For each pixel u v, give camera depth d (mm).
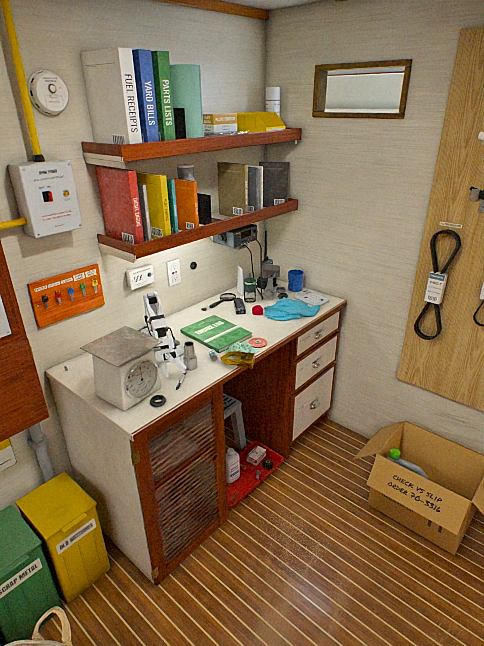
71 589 1627
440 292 1806
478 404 1913
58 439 1787
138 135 1411
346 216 2030
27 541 1452
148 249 1549
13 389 1442
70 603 1644
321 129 1959
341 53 1785
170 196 1605
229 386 2392
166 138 1494
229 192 1942
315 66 1863
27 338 1429
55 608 1247
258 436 2378
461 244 1725
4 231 1392
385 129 1776
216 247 2150
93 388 1536
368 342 2196
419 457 2088
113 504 1686
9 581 1404
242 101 1991
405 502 1787
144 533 1571
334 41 1786
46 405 1550
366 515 1974
